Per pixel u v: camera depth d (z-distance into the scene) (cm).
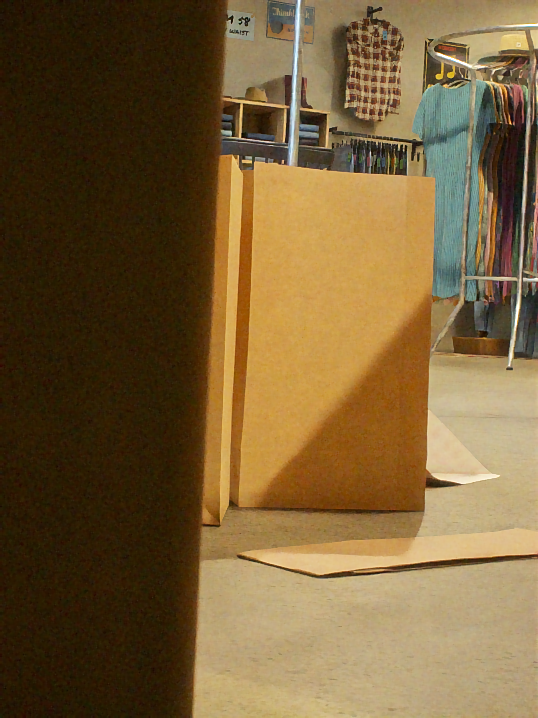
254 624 67.1
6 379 9.9
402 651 63.0
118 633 10.4
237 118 1013.1
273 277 110.4
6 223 9.9
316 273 111.4
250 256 116.2
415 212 113.1
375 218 112.8
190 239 10.5
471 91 673.5
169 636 10.6
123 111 10.2
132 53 10.2
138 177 10.3
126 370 10.3
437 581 81.3
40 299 10.0
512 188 701.2
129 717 10.5
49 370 10.0
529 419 249.2
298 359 110.8
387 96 1097.1
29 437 10.0
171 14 10.4
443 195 706.9
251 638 64.1
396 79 1099.3
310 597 74.5
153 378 10.4
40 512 10.1
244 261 116.7
